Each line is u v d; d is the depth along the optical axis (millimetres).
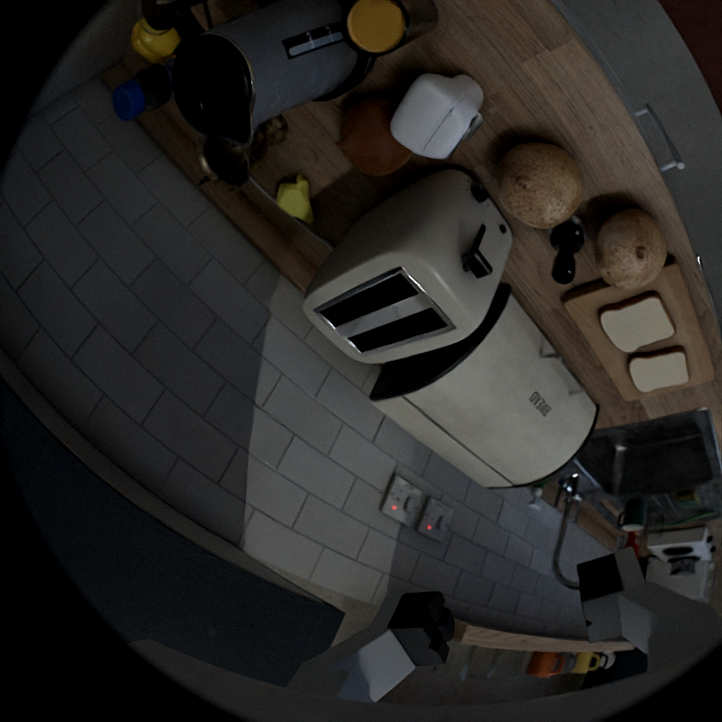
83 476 196
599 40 961
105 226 495
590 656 878
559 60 376
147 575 202
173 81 300
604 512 1242
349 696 52
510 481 792
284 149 598
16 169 357
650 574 1484
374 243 458
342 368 777
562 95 407
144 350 511
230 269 660
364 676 63
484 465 760
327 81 402
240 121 381
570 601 1112
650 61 937
